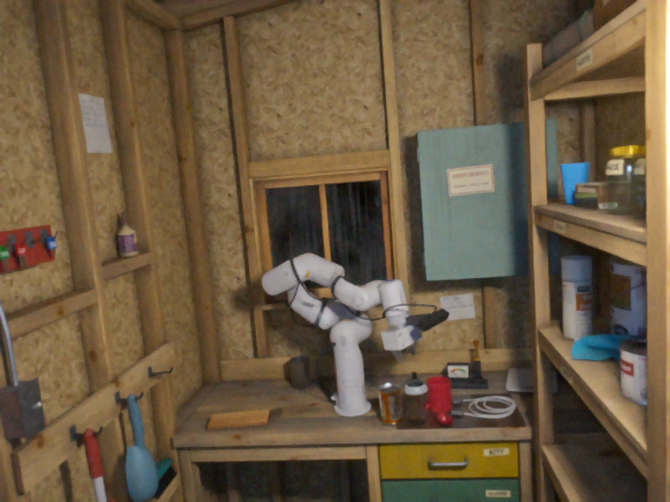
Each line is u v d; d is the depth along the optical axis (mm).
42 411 1109
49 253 1215
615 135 1825
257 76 2175
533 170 1432
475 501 1742
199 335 2249
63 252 1393
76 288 1427
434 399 1806
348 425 1775
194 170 2152
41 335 1289
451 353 2162
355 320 1869
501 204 1859
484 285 2130
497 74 2075
